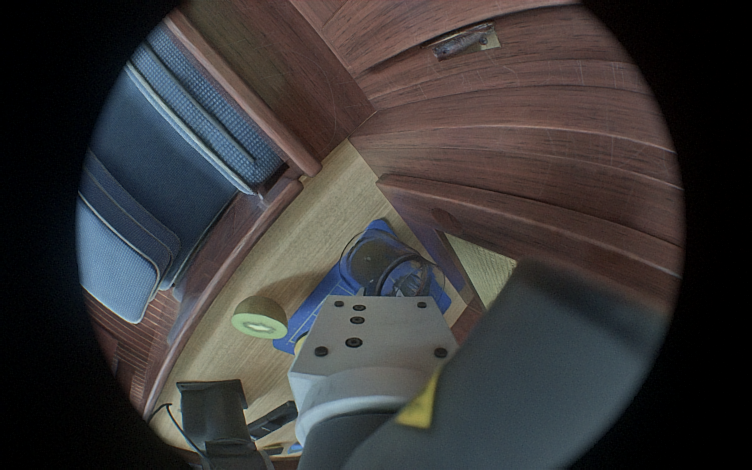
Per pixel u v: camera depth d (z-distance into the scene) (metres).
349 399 0.055
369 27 0.114
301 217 0.221
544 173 0.093
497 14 0.064
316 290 0.253
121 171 0.332
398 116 0.177
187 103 0.175
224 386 0.205
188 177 0.470
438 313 0.124
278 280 0.225
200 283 0.182
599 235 0.076
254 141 0.239
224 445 0.130
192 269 0.366
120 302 0.256
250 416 0.244
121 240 0.252
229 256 0.165
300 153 0.176
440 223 0.197
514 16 0.068
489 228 0.141
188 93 0.168
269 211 0.174
